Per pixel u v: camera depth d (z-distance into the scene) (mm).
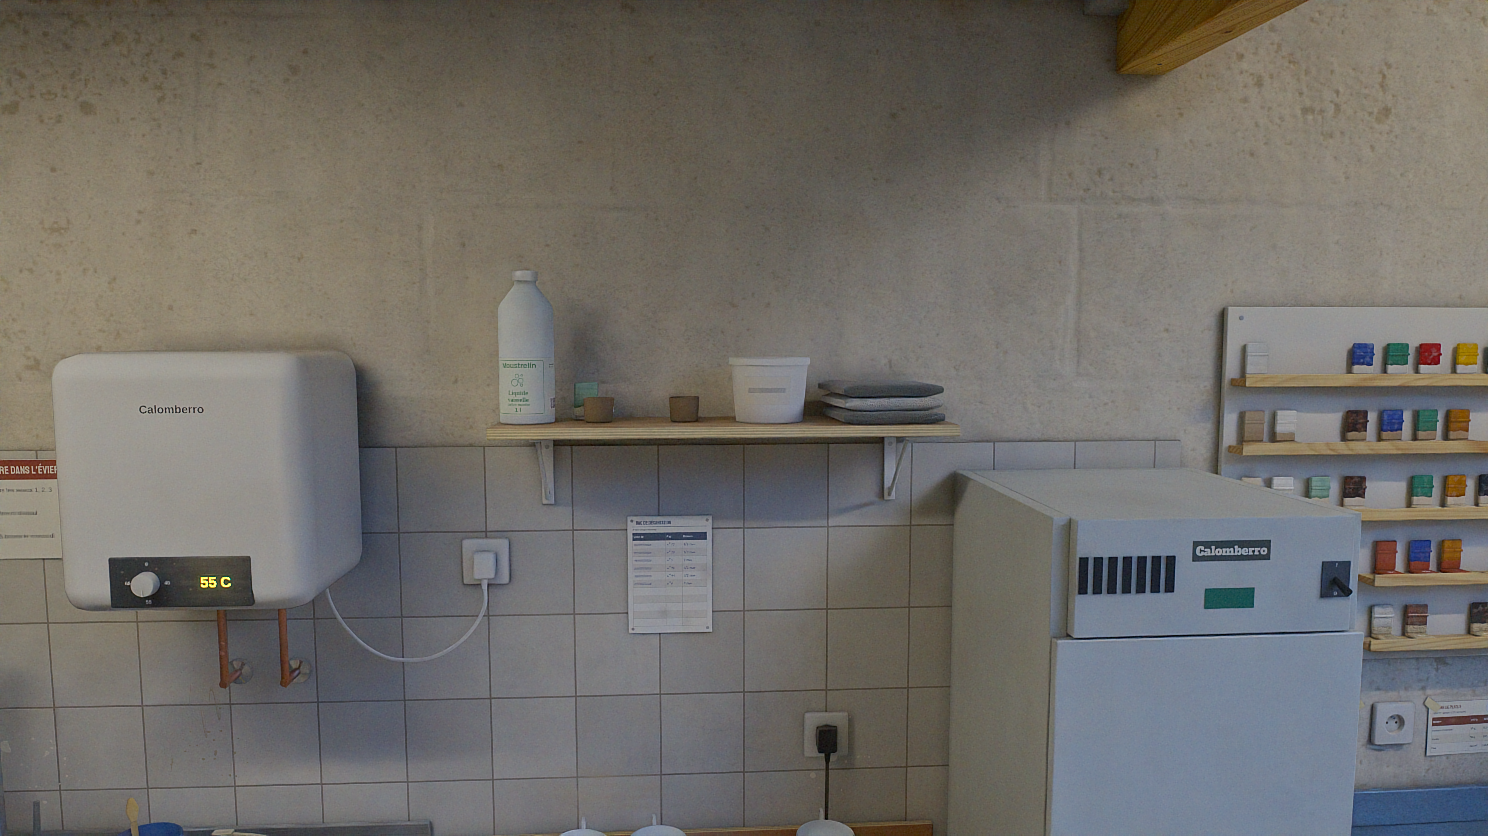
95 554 1437
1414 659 1930
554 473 1773
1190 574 1359
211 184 1696
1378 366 1854
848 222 1778
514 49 1711
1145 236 1819
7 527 1710
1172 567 1354
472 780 1812
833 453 1805
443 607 1780
